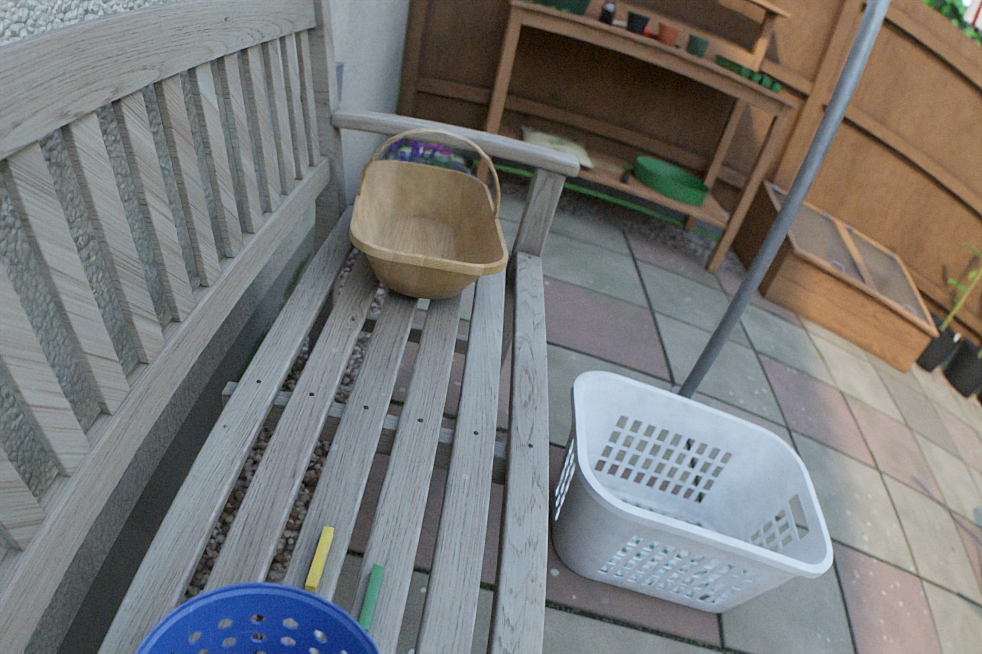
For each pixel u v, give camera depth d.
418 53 2.071
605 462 1.292
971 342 1.888
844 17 1.131
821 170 1.817
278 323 0.809
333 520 0.622
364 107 1.704
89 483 0.494
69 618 0.802
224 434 0.676
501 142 0.849
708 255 2.193
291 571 0.584
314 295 0.859
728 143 1.879
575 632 1.035
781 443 1.002
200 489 0.628
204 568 1.073
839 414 1.578
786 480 1.005
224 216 0.643
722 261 2.186
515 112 2.225
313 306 0.840
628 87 1.931
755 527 1.081
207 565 1.077
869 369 1.844
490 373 0.781
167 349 0.580
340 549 0.602
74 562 0.781
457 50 2.042
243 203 0.699
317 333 1.325
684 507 1.213
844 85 0.630
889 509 1.331
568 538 1.055
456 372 1.434
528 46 1.929
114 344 0.725
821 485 1.344
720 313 1.840
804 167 0.828
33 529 0.438
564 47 1.879
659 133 2.060
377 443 0.696
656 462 1.154
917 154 1.429
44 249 0.376
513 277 1.070
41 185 0.350
